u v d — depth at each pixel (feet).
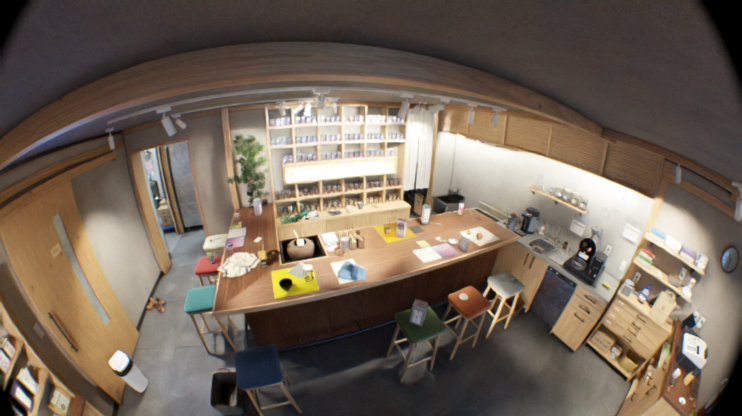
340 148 11.453
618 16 0.299
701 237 2.134
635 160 4.018
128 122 4.428
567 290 6.507
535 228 9.047
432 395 5.730
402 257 7.191
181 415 4.098
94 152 4.834
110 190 6.035
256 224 8.966
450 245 7.820
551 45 0.830
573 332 6.033
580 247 6.469
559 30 0.632
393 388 6.047
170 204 12.969
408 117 12.201
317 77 1.605
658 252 3.911
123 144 6.912
